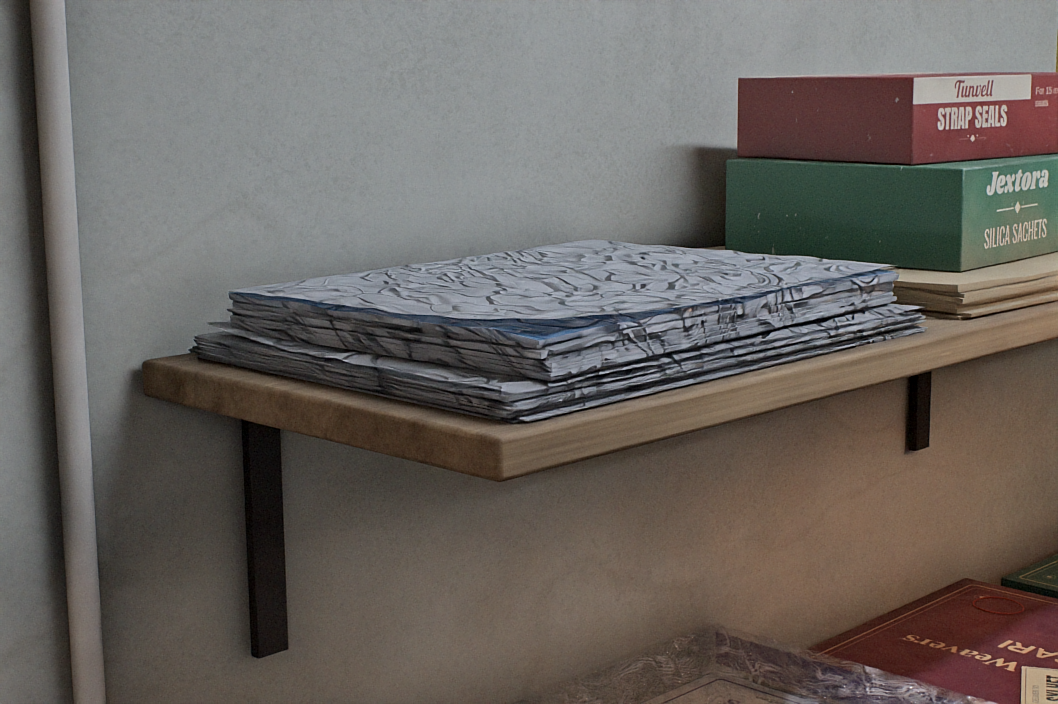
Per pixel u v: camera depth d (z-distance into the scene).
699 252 1.092
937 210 1.107
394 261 1.086
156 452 0.975
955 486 1.629
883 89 1.132
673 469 1.316
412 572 1.130
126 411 0.957
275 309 0.923
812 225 1.175
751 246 1.212
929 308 1.070
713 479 1.354
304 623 1.069
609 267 1.016
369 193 1.065
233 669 1.033
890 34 1.458
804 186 1.175
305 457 1.053
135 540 0.972
